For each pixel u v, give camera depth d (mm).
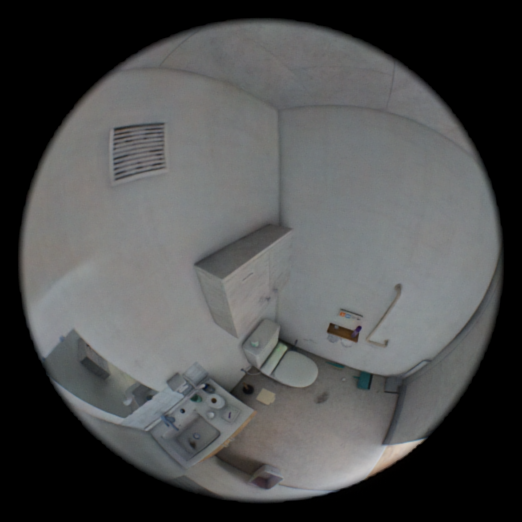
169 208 439
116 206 276
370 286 937
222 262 603
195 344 709
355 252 916
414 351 782
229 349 1041
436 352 563
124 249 336
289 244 943
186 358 663
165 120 256
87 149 108
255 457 524
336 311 1224
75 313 177
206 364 831
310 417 956
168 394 547
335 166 736
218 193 602
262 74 289
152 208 385
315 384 1334
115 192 258
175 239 497
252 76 304
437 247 491
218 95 357
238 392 1306
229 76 286
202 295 687
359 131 522
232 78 306
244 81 343
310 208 973
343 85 267
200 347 750
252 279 672
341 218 877
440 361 422
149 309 452
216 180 568
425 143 267
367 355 1197
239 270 572
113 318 317
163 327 518
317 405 1080
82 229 193
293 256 1243
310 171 844
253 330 1321
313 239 1069
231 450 597
